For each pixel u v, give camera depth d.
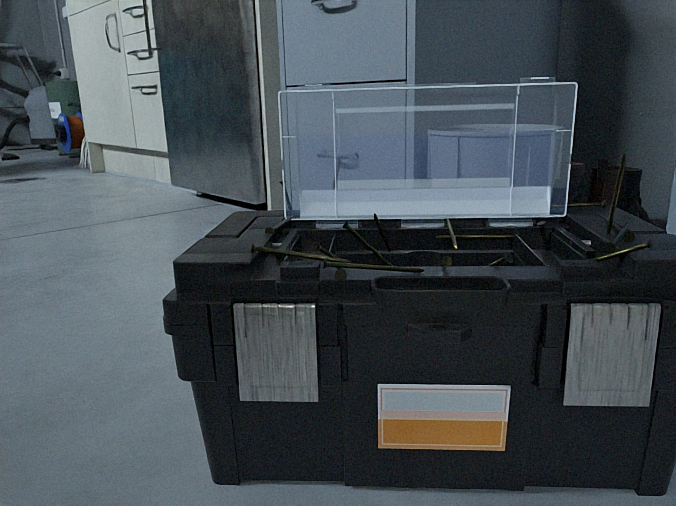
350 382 0.450
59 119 3.579
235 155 1.614
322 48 1.299
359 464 0.480
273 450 0.488
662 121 1.299
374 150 1.238
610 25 1.342
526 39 1.340
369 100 1.219
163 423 0.601
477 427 0.457
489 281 0.438
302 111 1.401
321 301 0.425
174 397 0.653
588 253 0.474
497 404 0.447
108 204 1.892
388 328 0.429
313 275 0.444
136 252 1.283
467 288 0.441
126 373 0.714
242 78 1.507
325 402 0.467
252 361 0.437
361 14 1.186
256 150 1.559
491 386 0.442
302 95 1.389
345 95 1.272
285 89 1.437
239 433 0.484
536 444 0.467
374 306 0.421
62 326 0.870
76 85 3.719
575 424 0.457
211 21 1.567
